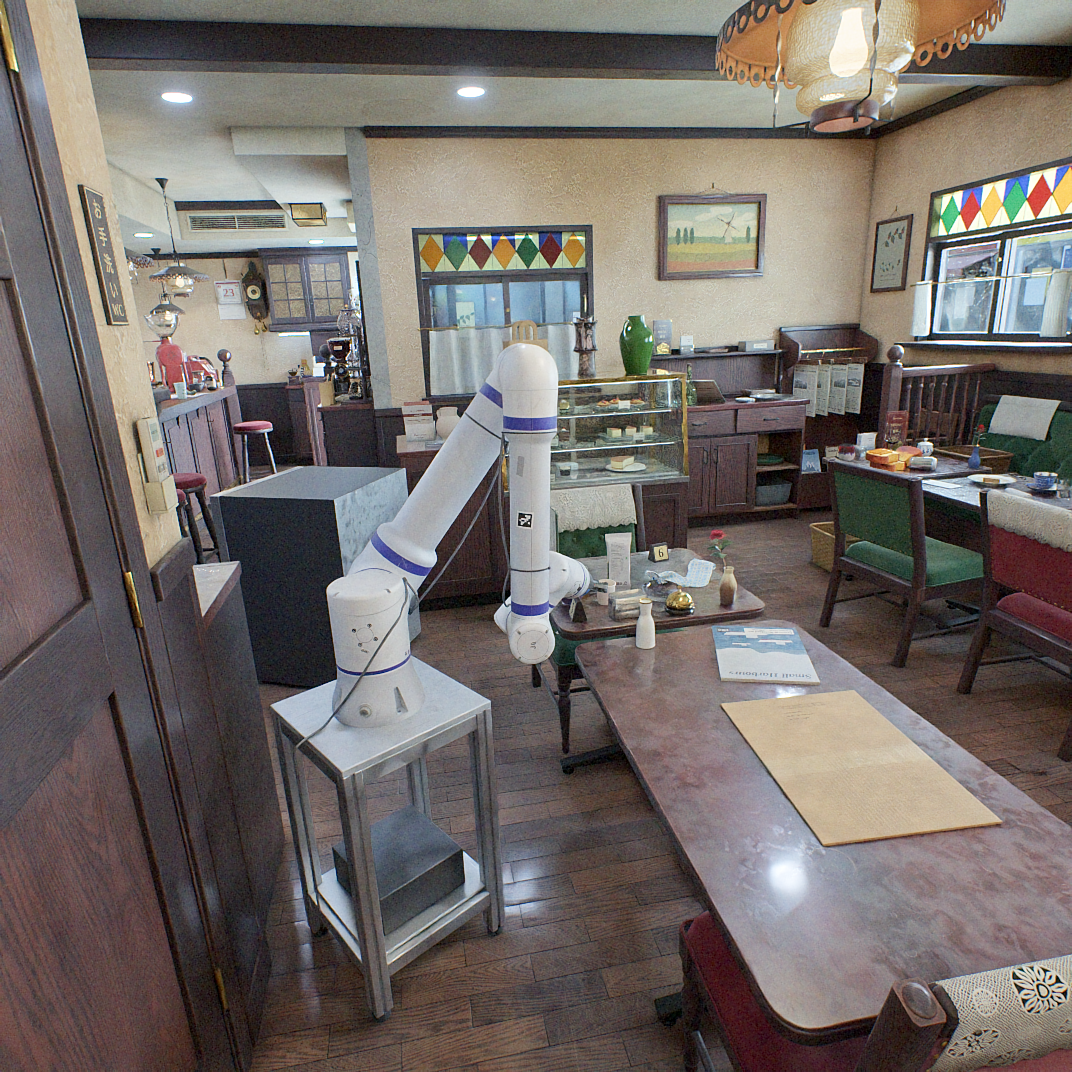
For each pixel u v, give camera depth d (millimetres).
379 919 1436
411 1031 1478
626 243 4728
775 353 5113
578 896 1807
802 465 5165
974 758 1258
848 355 5221
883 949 890
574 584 1682
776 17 1224
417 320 4614
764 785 1211
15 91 871
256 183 5667
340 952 1674
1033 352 3805
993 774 1213
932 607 3455
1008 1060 702
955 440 4394
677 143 4610
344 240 6869
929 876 1002
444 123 4241
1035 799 2087
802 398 4814
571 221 4622
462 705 1515
